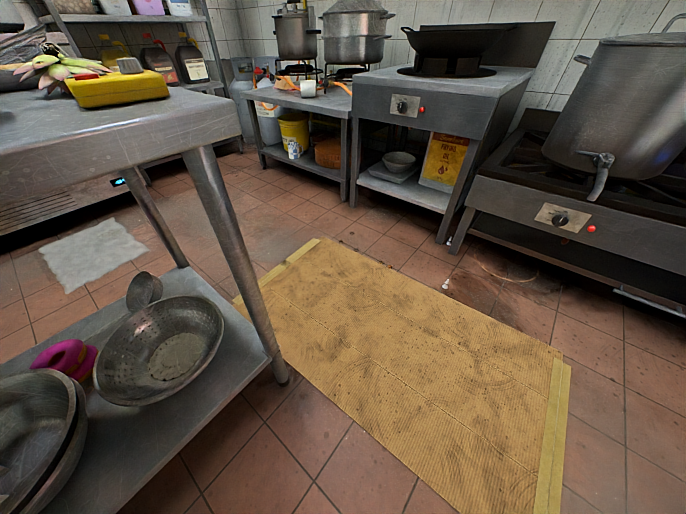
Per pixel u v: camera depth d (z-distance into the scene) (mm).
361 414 736
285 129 1796
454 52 973
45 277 1188
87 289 1126
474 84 872
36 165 188
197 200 1703
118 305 785
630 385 783
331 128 2166
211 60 2174
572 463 647
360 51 1280
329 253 1266
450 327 942
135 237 1407
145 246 1345
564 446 673
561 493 606
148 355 646
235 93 2222
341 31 1240
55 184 200
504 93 886
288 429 715
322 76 1959
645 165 797
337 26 1236
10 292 1123
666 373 807
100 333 712
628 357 848
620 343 885
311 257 1247
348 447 682
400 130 1782
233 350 666
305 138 1864
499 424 710
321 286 1105
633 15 960
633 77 712
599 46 793
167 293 817
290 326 959
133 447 514
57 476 415
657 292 862
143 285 798
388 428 709
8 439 502
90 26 1595
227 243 391
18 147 178
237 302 1049
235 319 737
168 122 239
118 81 250
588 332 919
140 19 1466
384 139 1899
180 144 255
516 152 1105
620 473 631
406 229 1409
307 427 718
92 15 1327
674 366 823
